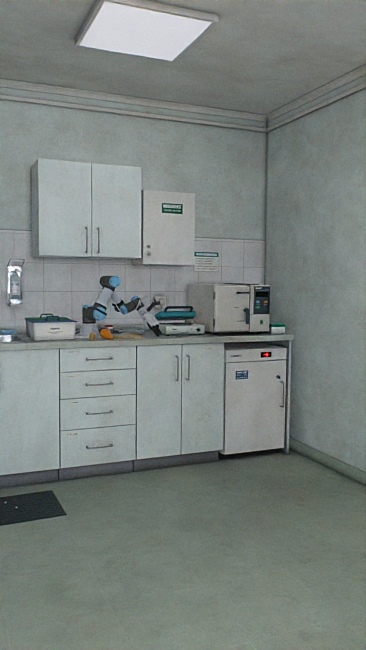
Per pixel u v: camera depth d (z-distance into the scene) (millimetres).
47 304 4076
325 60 3454
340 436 3862
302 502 3346
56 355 3535
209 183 4495
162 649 2003
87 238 3789
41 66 3598
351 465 3763
